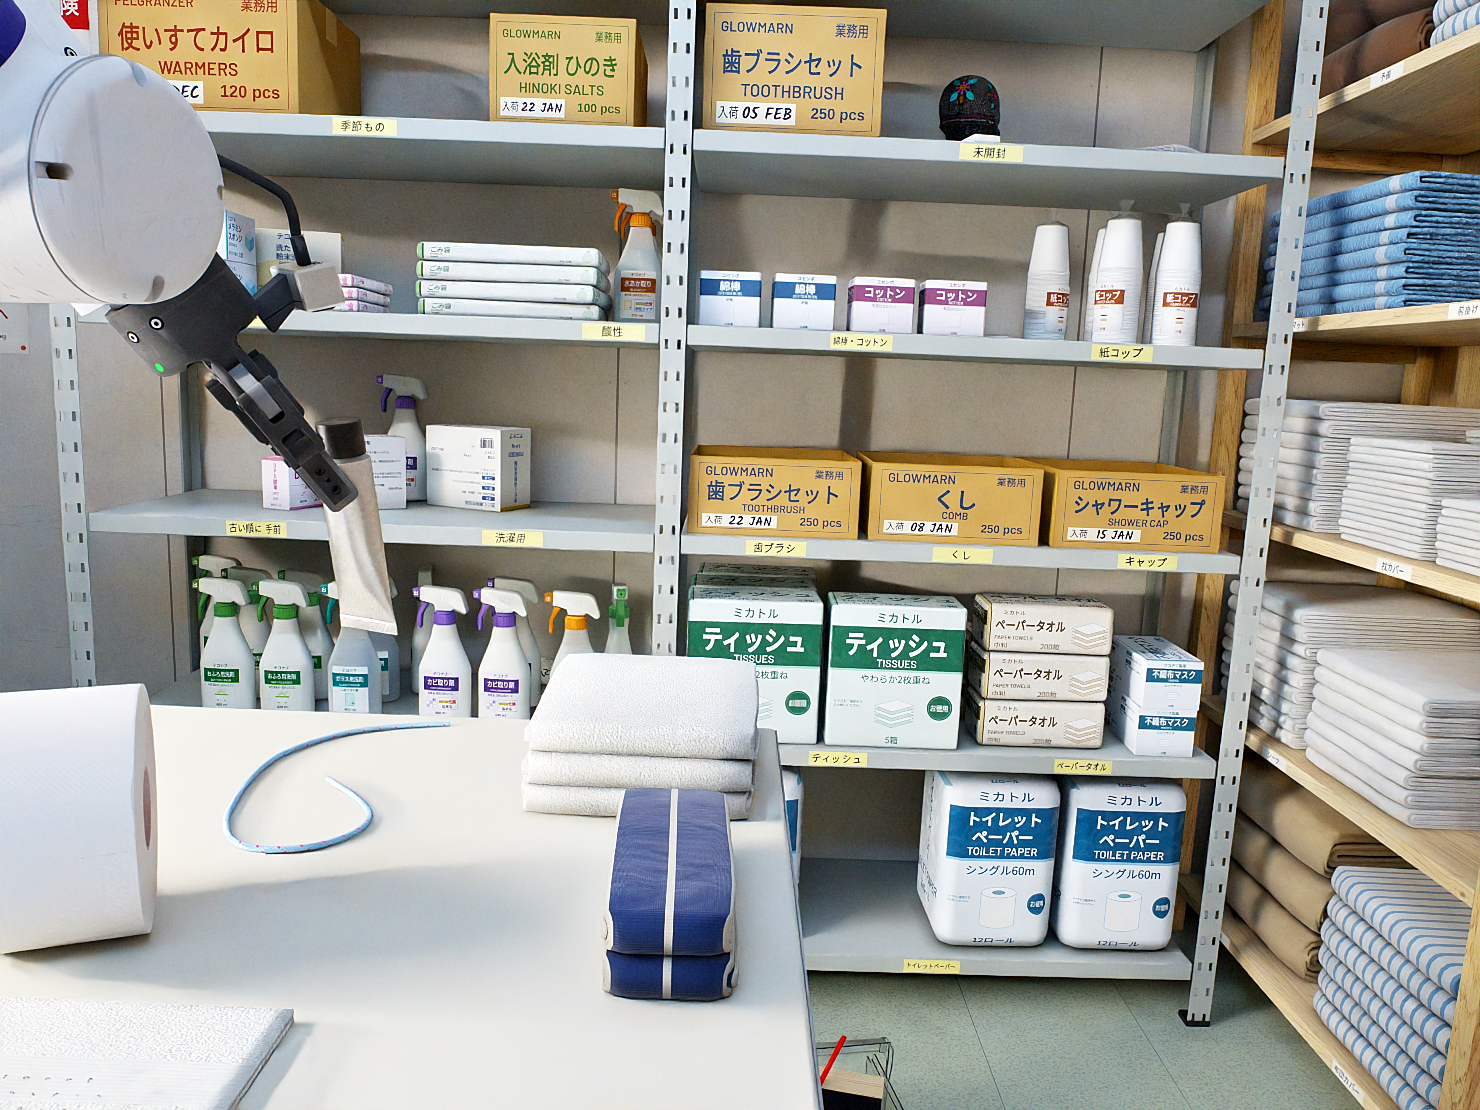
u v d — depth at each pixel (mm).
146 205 455
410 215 2128
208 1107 461
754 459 1818
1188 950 2243
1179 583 2263
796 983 591
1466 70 1542
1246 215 2084
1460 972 1445
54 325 1747
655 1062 518
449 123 1705
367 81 2086
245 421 679
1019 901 1952
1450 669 1701
